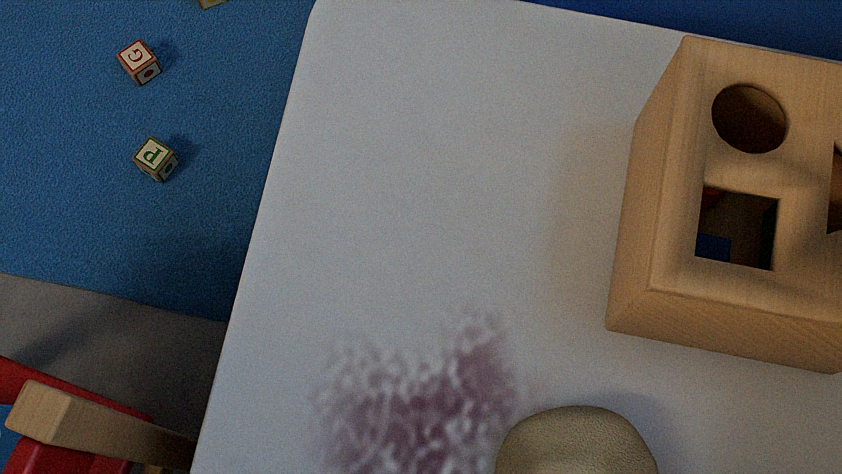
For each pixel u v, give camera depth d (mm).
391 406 560
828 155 488
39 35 1116
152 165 1040
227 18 1130
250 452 551
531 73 622
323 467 550
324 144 604
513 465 526
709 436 561
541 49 627
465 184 599
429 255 586
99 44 1116
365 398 561
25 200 1059
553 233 592
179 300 1032
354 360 567
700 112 493
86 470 556
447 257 586
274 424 555
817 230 477
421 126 609
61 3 1129
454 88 617
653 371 570
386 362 567
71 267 1038
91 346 1024
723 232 588
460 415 560
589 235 592
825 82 500
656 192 494
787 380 571
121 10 1129
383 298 578
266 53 1116
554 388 566
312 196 594
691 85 497
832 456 559
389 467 551
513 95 617
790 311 465
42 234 1048
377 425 557
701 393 567
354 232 589
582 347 573
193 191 1070
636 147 585
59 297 1038
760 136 588
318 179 598
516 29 630
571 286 583
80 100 1096
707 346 563
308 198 594
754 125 575
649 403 565
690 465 556
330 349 568
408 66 621
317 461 550
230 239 1052
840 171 601
